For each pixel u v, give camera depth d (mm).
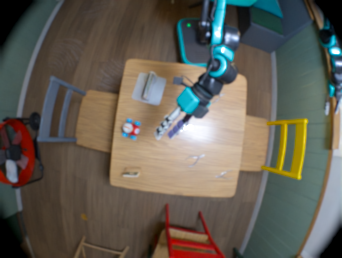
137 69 911
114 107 1192
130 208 1629
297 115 1257
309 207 884
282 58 1503
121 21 1659
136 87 907
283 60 1486
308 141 1074
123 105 904
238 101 937
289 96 1397
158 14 1683
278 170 1034
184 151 916
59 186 1588
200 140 922
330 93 436
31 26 1238
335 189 674
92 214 1604
